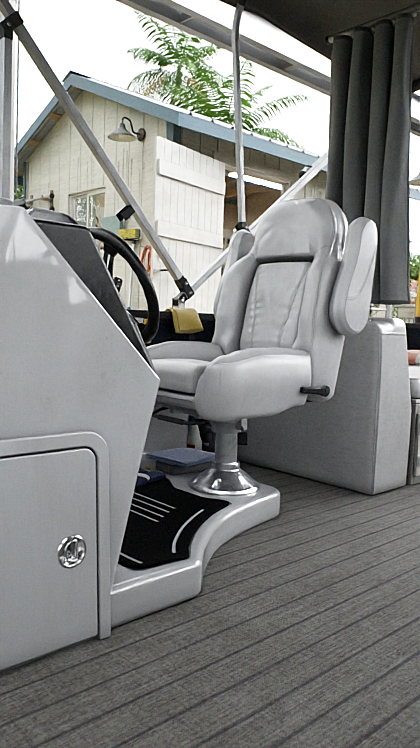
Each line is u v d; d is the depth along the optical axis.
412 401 2.538
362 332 2.346
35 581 1.140
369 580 1.585
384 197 2.403
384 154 2.449
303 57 3.632
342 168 2.592
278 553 1.746
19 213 1.106
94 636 1.248
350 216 2.524
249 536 1.875
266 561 1.684
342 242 2.105
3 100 2.055
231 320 2.259
